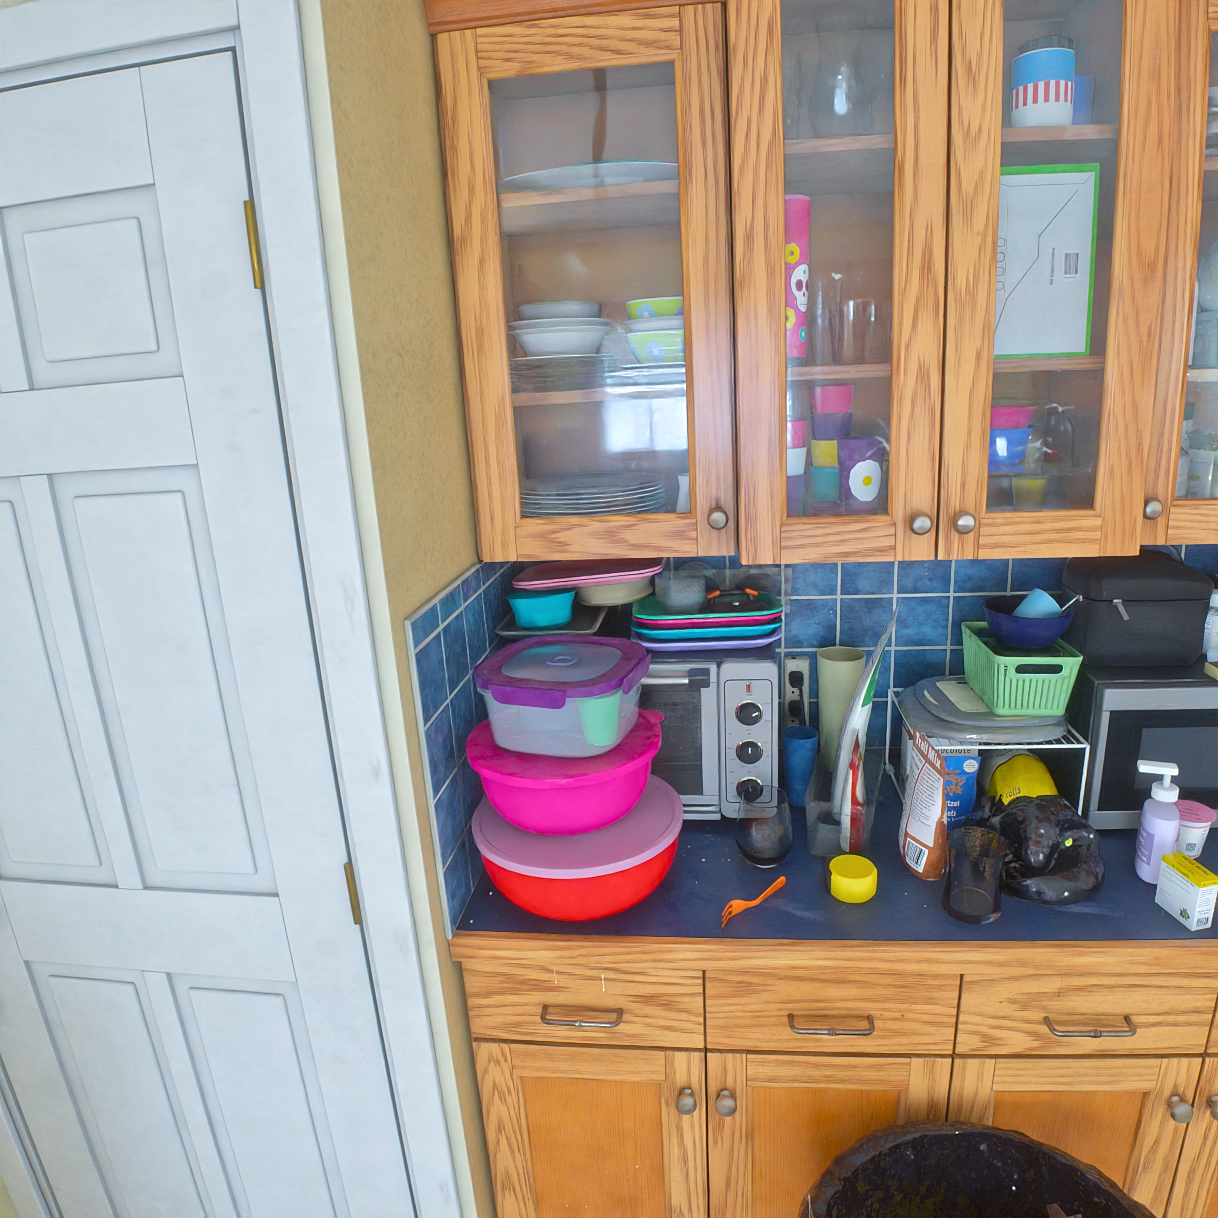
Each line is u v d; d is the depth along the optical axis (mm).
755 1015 1129
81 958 1173
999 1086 1118
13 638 1041
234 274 880
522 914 1177
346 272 864
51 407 945
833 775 1391
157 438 940
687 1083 1175
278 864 1082
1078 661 1248
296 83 803
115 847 1108
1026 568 1502
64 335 923
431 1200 1199
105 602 1010
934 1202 1084
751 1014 1129
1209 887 1025
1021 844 1142
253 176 847
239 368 907
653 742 1119
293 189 832
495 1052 1199
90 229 886
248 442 929
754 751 1308
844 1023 1117
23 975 1199
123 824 1095
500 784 1080
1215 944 1013
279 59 799
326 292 862
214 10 792
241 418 922
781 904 1166
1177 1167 1128
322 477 912
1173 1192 1139
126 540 983
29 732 1077
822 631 1578
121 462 954
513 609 1387
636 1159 1239
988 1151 1062
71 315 915
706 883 1227
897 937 1080
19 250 908
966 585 1523
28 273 914
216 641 1013
